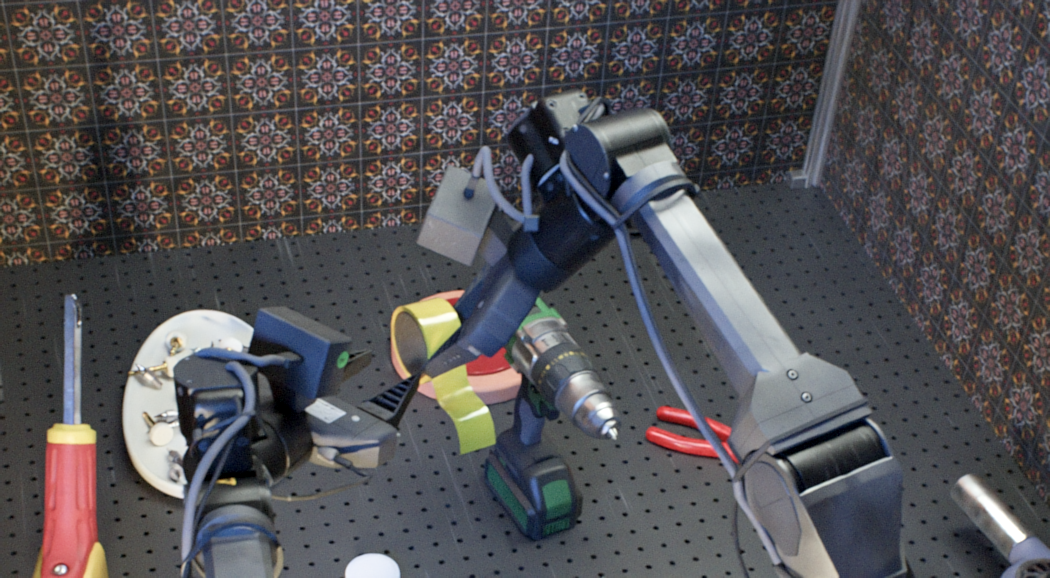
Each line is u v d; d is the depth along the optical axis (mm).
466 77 1907
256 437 1168
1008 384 1764
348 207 1986
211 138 1873
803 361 1079
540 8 1872
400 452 1730
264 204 1952
